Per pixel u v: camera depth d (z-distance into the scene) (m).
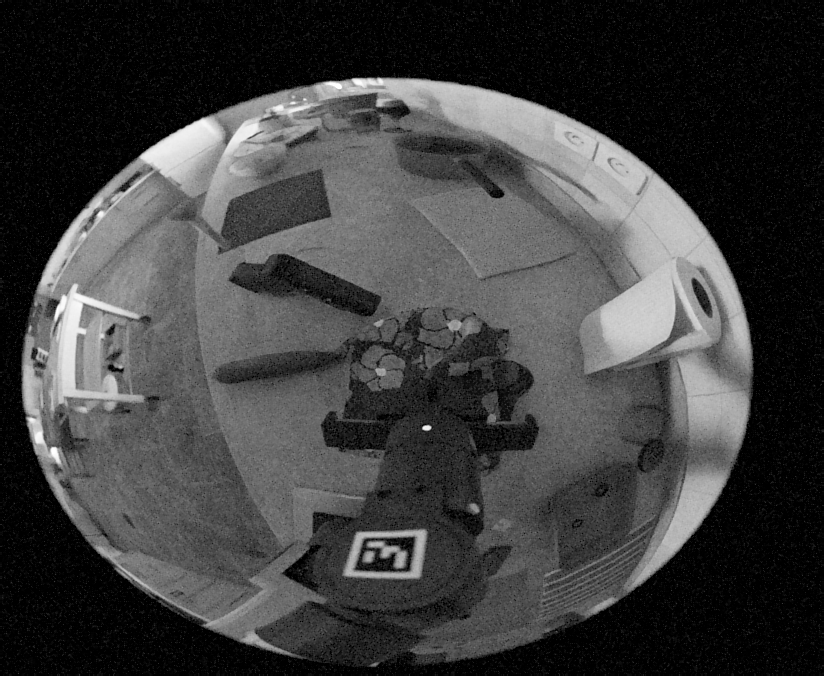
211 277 0.418
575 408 0.326
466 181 0.386
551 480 0.317
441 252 0.372
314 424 0.363
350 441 0.216
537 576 0.288
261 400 0.375
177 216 0.254
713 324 0.103
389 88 0.243
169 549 1.325
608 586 0.218
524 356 0.343
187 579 1.008
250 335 0.391
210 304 0.410
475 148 0.351
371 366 0.342
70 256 0.971
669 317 0.132
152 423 1.429
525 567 0.297
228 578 1.238
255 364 0.343
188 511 1.331
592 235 0.320
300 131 0.457
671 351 0.175
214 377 0.349
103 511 1.510
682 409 0.248
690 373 0.224
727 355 0.119
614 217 0.241
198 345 1.433
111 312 1.140
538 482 0.320
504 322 0.351
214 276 0.418
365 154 0.425
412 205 0.386
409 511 0.103
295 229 0.408
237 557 1.254
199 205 1.672
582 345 0.330
